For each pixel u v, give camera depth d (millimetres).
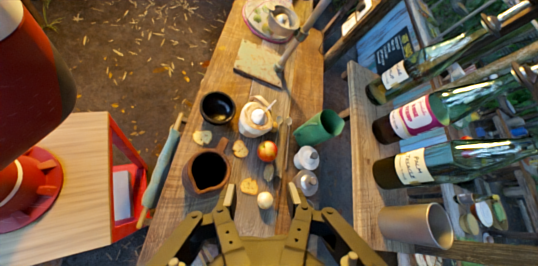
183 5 1897
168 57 1635
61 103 252
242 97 779
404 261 1507
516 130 2257
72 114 516
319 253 1559
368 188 408
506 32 377
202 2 2016
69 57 1319
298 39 706
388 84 462
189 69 1675
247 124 645
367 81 553
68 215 442
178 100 1539
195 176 596
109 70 1402
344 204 1831
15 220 395
